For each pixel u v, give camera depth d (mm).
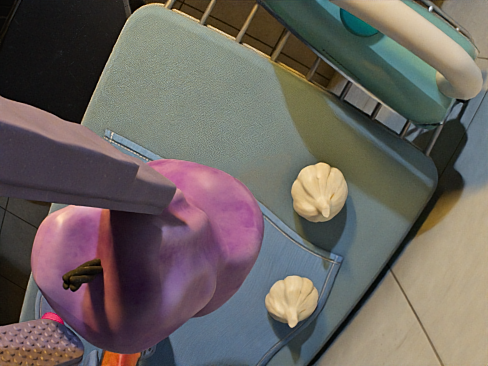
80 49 951
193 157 431
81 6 913
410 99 356
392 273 483
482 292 320
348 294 484
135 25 386
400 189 438
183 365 523
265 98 409
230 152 428
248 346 508
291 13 353
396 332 416
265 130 420
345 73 409
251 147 426
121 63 399
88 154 94
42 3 907
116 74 402
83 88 984
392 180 435
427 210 471
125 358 386
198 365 523
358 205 445
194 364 522
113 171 107
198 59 397
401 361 381
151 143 426
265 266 469
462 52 270
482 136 416
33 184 82
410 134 597
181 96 410
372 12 266
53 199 92
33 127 78
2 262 1451
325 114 413
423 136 555
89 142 101
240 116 416
